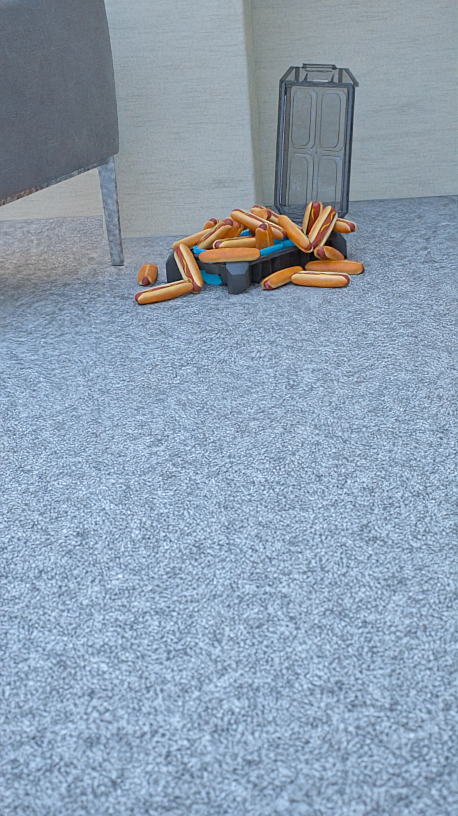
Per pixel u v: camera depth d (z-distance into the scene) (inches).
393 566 85.66
